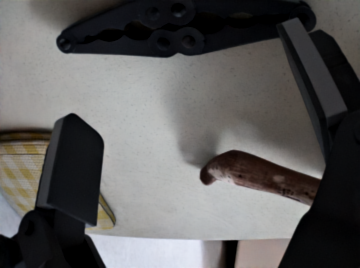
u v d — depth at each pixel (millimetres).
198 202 253
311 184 163
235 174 179
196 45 145
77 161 102
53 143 99
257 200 235
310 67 64
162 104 195
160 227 293
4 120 243
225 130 197
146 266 688
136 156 232
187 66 173
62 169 94
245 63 163
